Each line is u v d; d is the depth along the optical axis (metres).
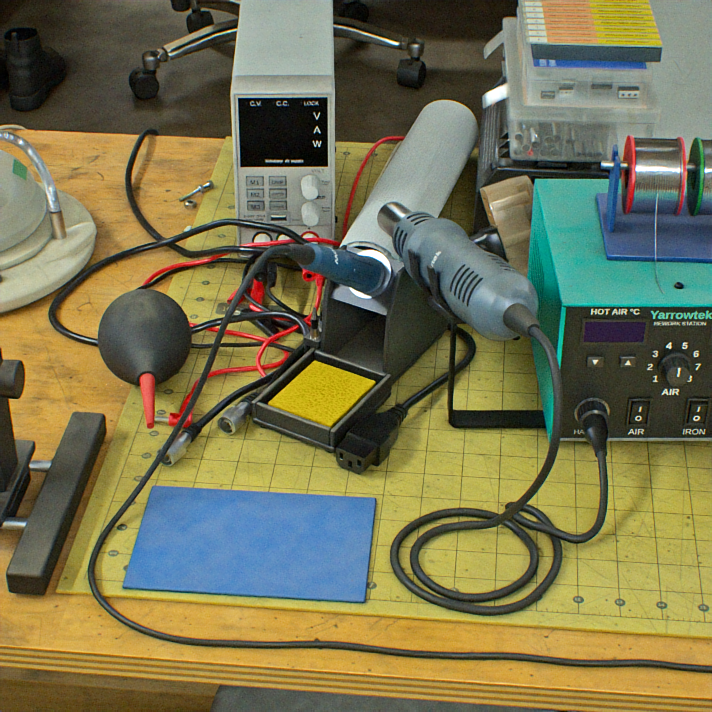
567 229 1.095
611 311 1.023
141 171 1.430
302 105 1.209
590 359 1.041
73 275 1.262
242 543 0.995
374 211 1.254
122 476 1.056
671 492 1.045
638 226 1.091
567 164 1.284
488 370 1.163
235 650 0.925
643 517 1.023
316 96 1.204
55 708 1.812
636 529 1.013
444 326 1.193
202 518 1.016
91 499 1.035
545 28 1.243
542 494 1.043
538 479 0.933
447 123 1.393
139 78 3.550
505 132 1.315
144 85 3.560
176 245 1.302
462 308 0.979
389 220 1.138
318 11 1.335
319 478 1.055
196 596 0.959
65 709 1.812
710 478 1.057
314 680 0.917
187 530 1.006
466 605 0.946
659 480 1.055
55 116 3.510
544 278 1.103
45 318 1.224
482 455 1.077
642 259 1.059
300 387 1.110
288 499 1.032
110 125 3.472
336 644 0.924
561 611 0.950
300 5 1.346
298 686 0.921
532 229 1.173
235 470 1.062
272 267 1.231
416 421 1.110
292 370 1.123
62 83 3.658
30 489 1.048
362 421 1.098
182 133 3.440
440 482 1.053
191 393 1.125
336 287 1.126
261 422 1.095
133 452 1.078
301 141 1.226
